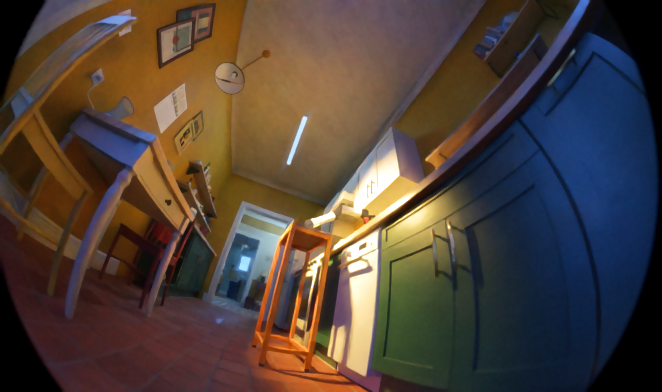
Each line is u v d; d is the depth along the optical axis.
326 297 1.277
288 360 0.872
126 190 0.664
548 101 0.235
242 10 1.433
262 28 1.745
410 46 1.695
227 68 1.455
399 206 0.812
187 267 1.779
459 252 0.463
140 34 0.531
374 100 2.378
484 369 0.191
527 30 0.485
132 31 0.456
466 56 1.257
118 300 0.492
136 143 0.495
